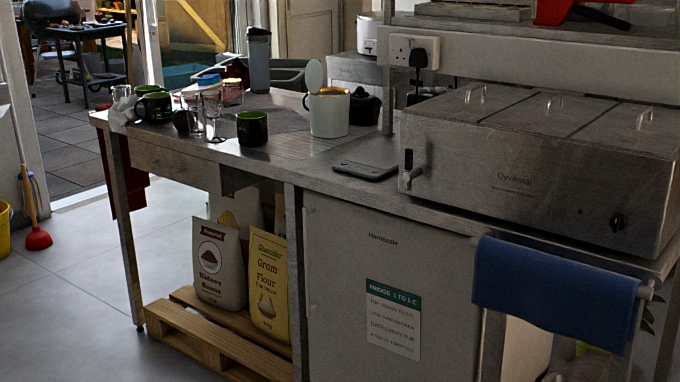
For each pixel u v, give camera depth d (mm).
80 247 3335
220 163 1913
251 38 2451
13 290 2935
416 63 1757
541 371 2051
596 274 1193
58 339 2573
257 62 2480
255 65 2485
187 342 2514
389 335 1716
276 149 1884
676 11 3043
